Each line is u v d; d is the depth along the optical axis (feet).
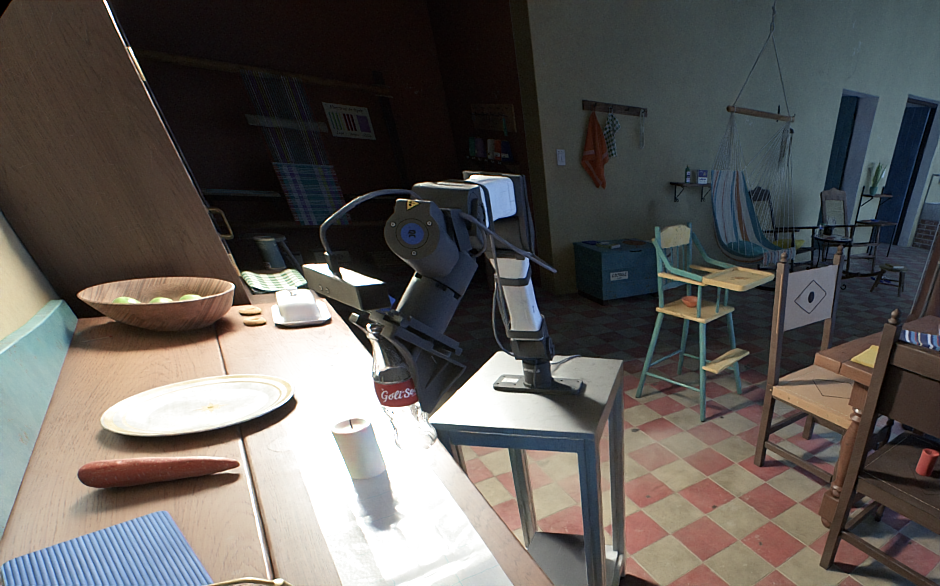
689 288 9.391
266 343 3.810
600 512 3.630
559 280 15.502
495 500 6.771
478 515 2.274
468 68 15.044
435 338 1.932
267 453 2.585
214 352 3.605
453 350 2.023
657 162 15.925
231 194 13.589
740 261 14.416
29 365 2.840
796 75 18.156
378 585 1.884
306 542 2.063
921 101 25.096
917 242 29.778
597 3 12.778
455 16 14.582
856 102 22.639
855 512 7.061
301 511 2.223
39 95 3.569
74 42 3.567
